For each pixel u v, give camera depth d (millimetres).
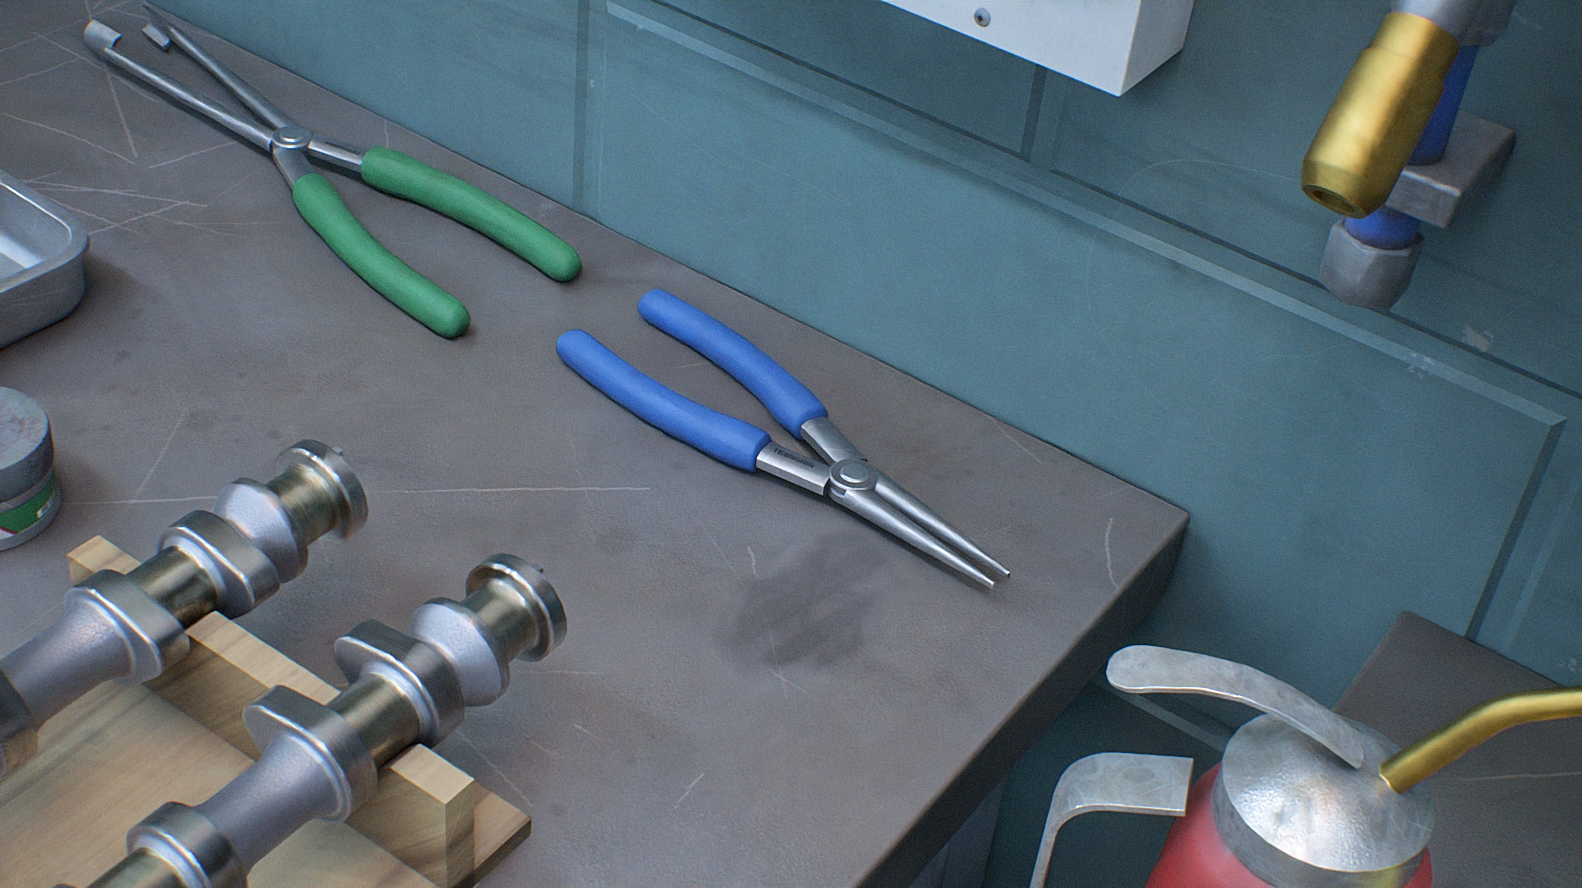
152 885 506
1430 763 477
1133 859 863
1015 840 901
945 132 742
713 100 797
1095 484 755
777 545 711
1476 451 674
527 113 861
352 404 748
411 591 676
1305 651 755
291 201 847
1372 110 543
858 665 670
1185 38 664
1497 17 557
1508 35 601
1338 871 475
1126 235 715
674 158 824
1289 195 669
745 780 626
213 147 873
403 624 664
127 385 744
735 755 634
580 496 721
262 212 839
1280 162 665
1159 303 719
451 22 861
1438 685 689
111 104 892
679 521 716
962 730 652
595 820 608
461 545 696
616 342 794
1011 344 768
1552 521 673
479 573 605
